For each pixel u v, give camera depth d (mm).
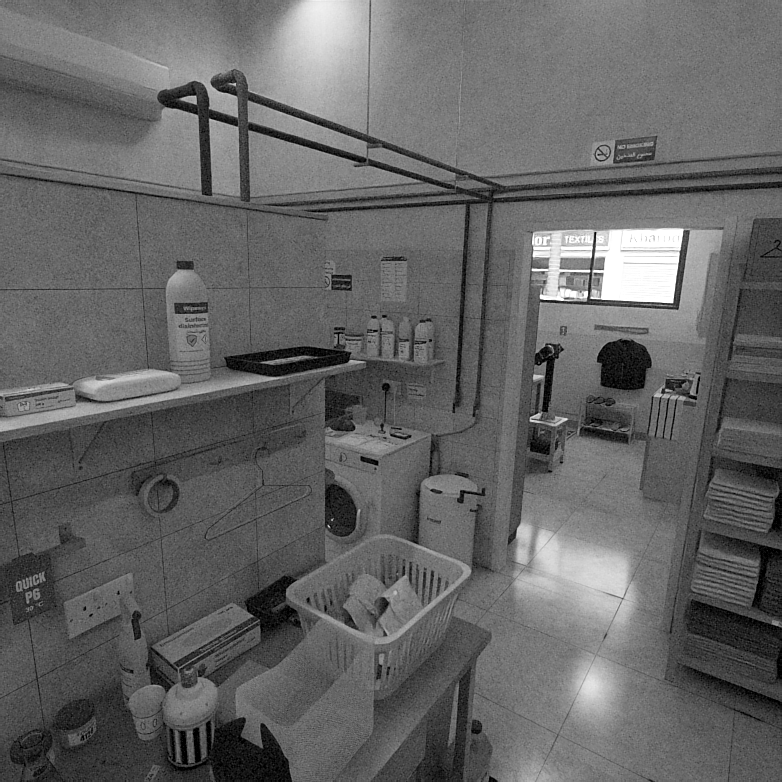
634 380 6226
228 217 1327
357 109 3453
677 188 2474
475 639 1452
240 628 1366
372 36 3301
